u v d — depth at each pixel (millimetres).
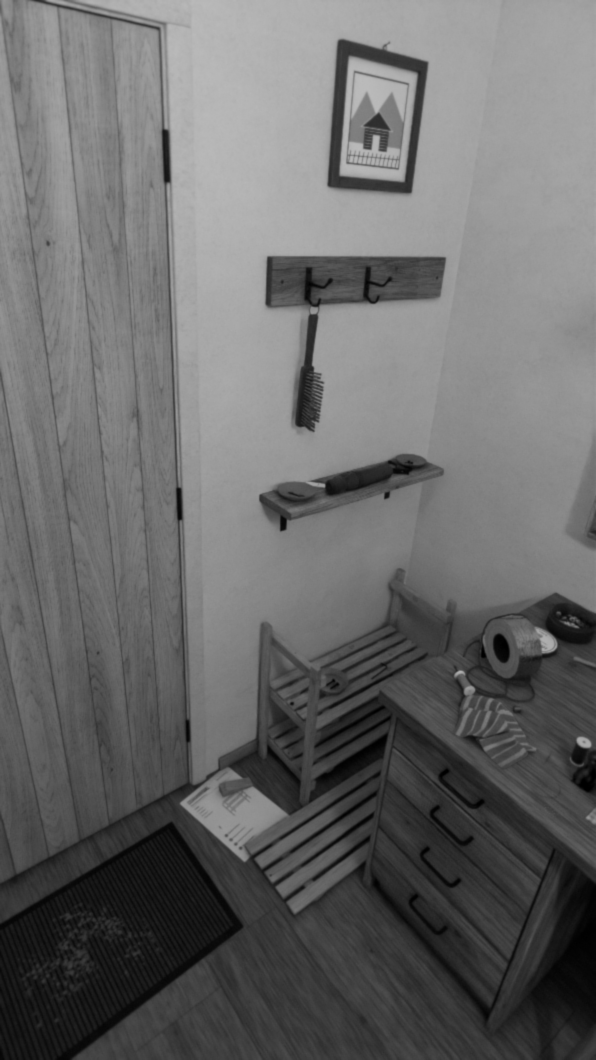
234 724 2076
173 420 1466
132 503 1488
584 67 1444
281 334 1554
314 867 1797
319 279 1526
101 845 1848
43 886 1730
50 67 1046
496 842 1289
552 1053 1446
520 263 1688
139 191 1212
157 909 1688
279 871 1780
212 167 1279
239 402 1559
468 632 2178
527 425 1792
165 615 1696
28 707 1542
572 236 1560
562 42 1468
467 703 1393
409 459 2001
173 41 1131
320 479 1836
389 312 1750
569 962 1626
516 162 1628
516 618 1471
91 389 1313
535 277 1664
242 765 2139
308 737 1864
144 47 1119
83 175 1141
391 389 1885
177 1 1107
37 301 1180
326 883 1756
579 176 1511
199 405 1490
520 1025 1493
